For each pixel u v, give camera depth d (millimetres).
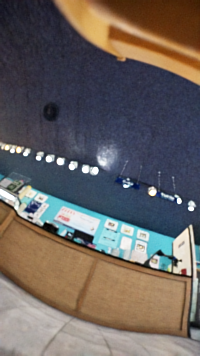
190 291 1353
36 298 908
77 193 4533
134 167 3346
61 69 2017
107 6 154
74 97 2498
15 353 192
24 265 1159
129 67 1855
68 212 4667
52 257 1324
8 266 1069
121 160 3309
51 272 1208
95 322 932
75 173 3969
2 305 303
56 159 3786
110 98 2391
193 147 2610
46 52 1833
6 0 1694
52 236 1477
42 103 2674
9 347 197
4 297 365
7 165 4595
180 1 141
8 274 991
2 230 1323
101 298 1143
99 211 4862
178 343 626
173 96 2061
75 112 2742
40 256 1291
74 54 1786
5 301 337
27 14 1670
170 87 1949
